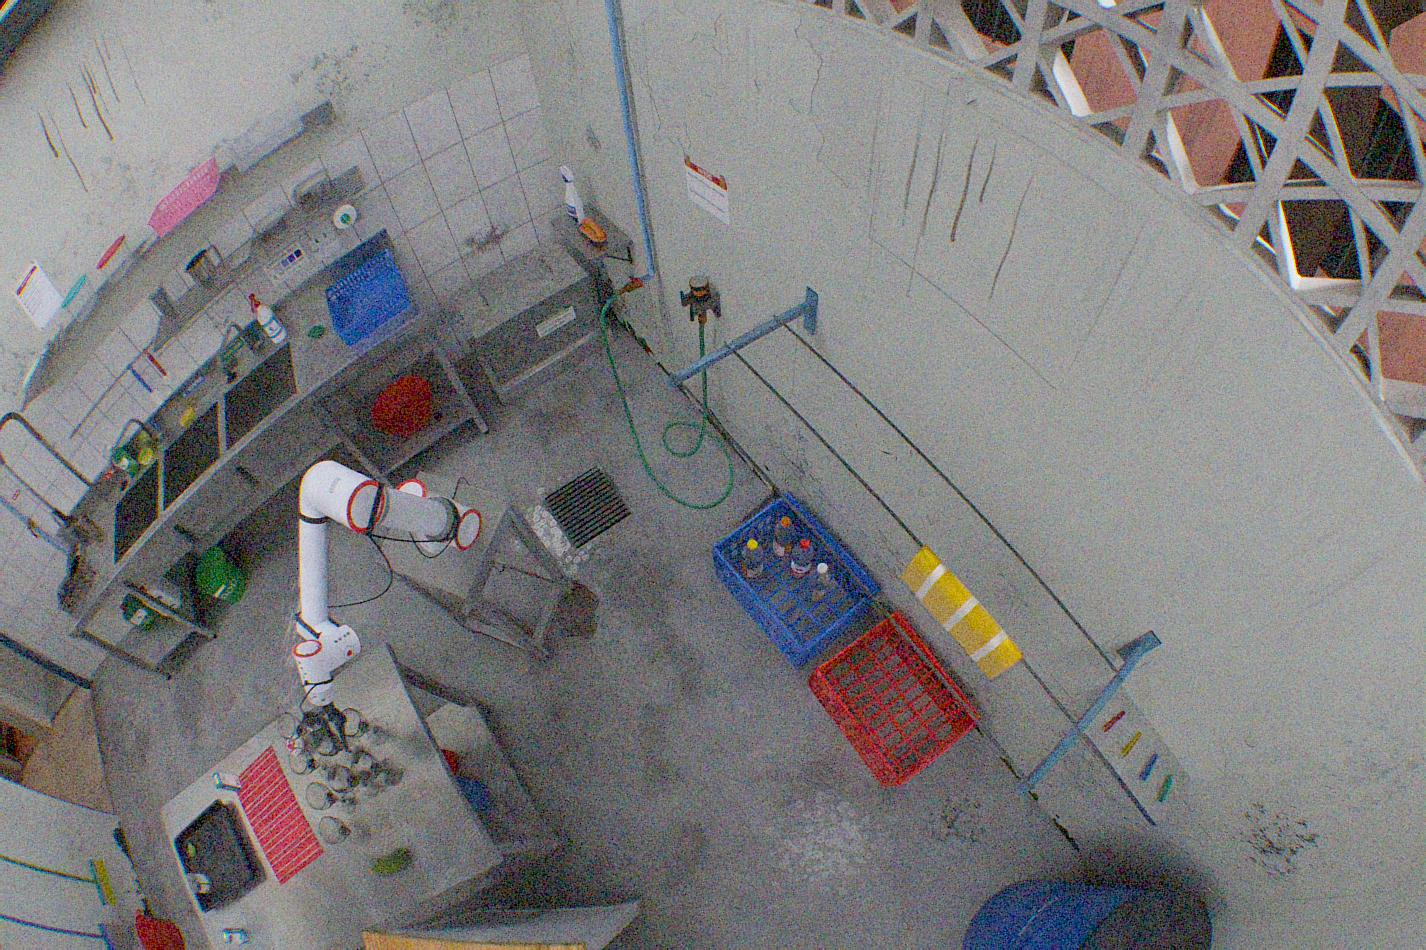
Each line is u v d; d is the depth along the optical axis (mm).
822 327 1527
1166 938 894
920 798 1953
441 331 2828
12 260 678
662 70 1341
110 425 1597
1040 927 1232
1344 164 287
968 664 1855
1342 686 540
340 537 2552
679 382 1360
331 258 2086
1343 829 527
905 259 1109
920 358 1256
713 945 1714
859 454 1746
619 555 2472
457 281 2672
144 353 1549
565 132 2161
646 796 2006
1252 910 847
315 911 1072
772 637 2255
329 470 1088
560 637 2309
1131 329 738
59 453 1370
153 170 1123
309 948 1003
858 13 825
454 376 2397
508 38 1835
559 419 2814
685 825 1950
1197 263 568
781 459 2292
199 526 1878
